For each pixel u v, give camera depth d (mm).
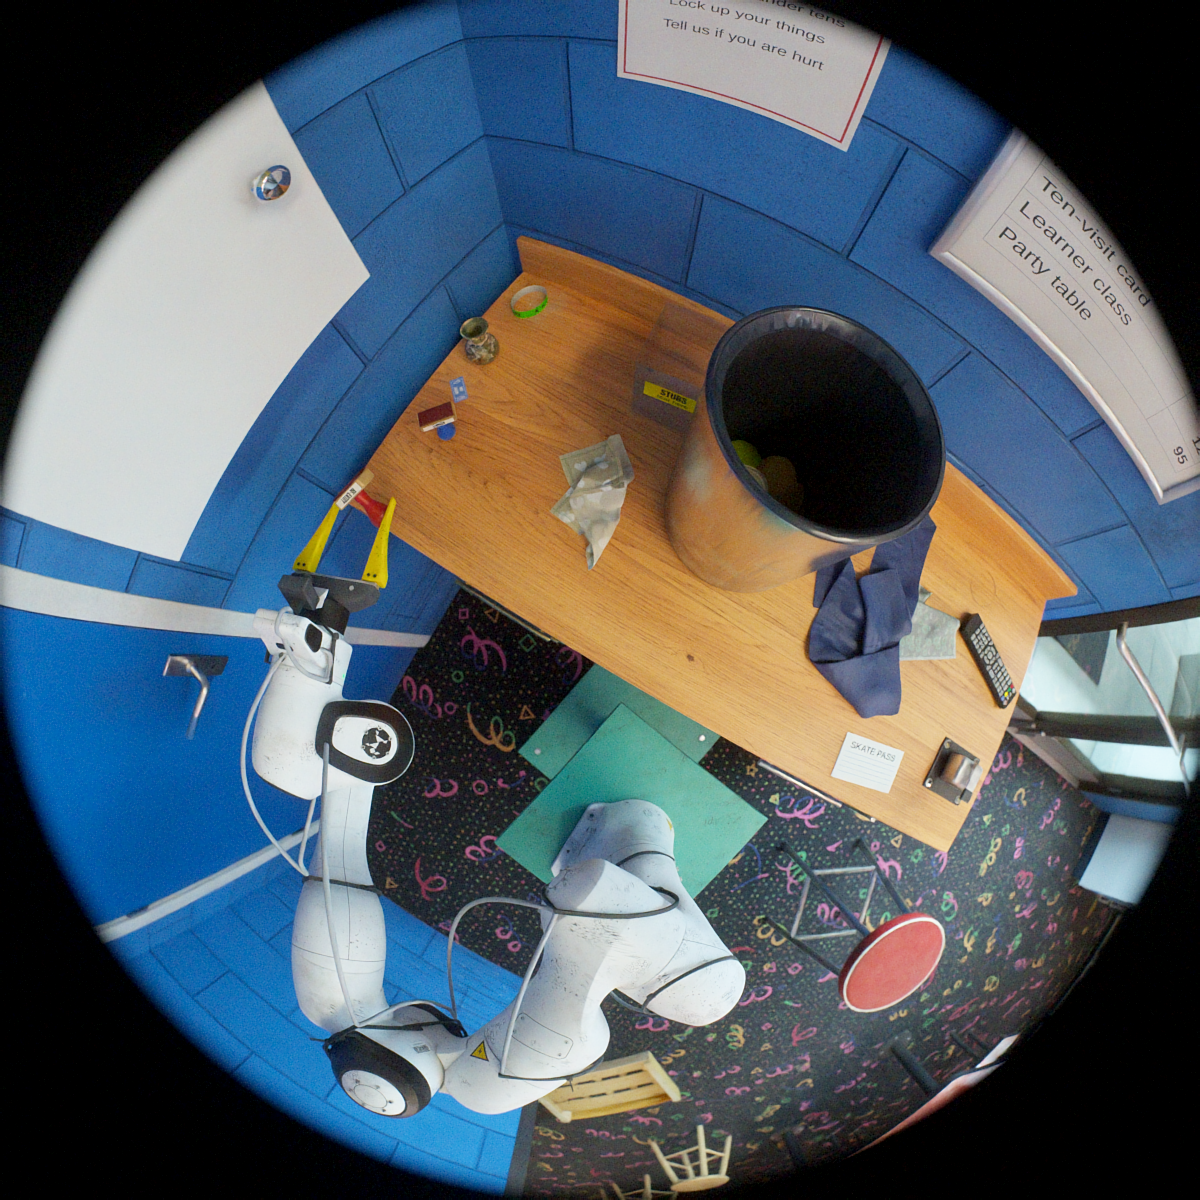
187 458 300
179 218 151
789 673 684
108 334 155
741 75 263
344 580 480
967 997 1315
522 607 698
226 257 220
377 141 351
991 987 1310
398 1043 287
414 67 280
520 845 724
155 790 541
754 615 696
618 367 752
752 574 546
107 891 371
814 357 448
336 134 295
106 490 222
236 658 692
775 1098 1267
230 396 313
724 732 673
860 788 658
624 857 542
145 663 469
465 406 743
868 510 480
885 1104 1176
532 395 745
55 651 282
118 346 172
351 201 398
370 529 918
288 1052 530
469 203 579
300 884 1208
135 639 437
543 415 740
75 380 144
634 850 557
